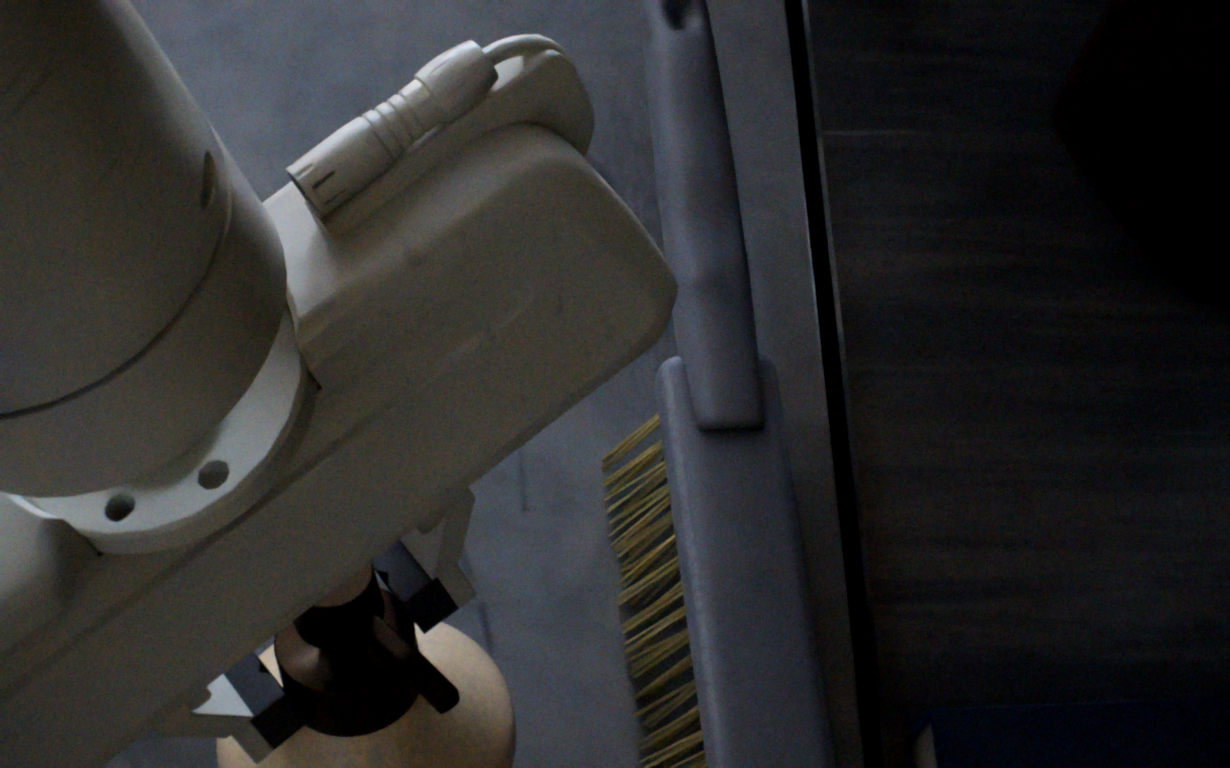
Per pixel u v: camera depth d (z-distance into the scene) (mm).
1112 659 987
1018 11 1080
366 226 613
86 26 514
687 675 962
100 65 519
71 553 602
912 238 1037
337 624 682
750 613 907
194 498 601
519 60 616
